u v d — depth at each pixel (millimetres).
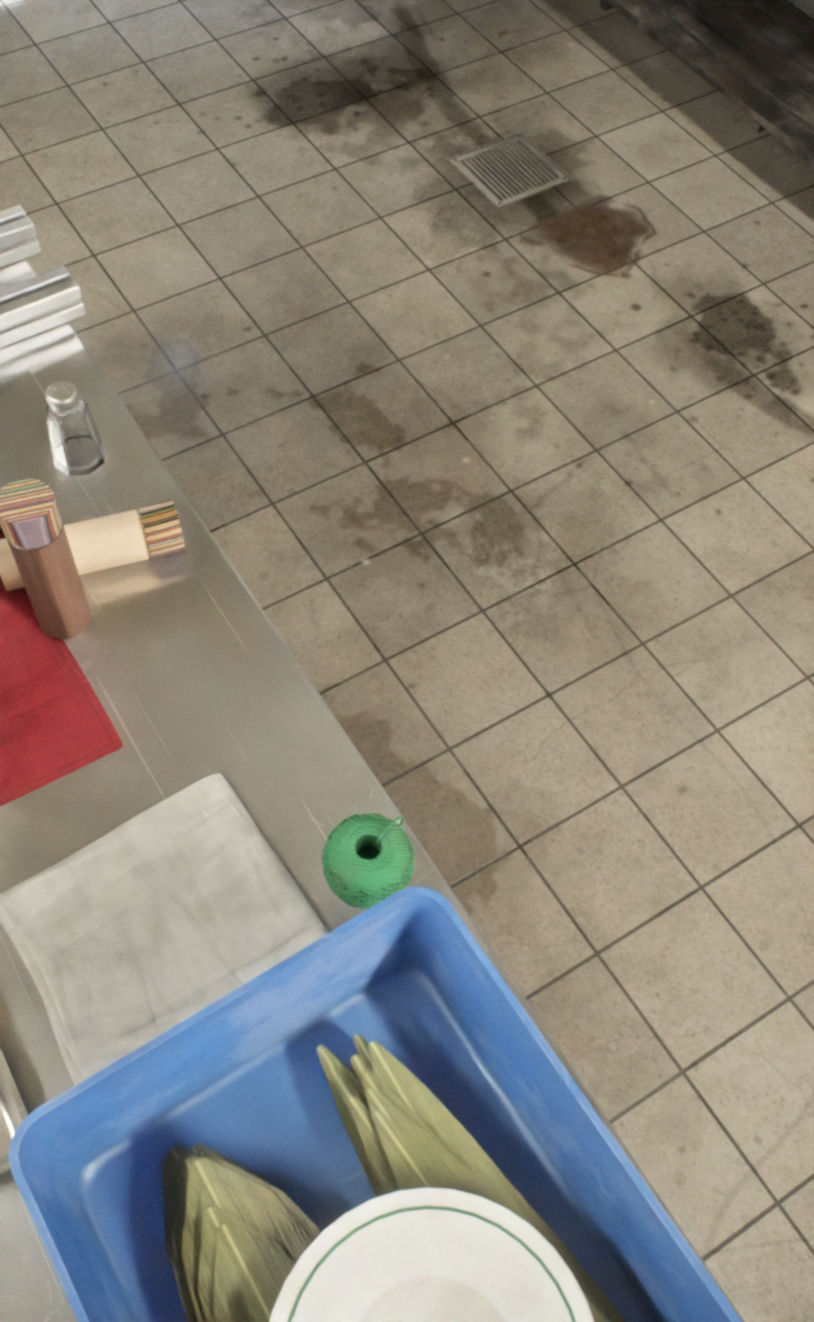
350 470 2289
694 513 2255
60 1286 814
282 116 2883
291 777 1026
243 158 2792
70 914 950
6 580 1090
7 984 924
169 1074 816
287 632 2086
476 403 2392
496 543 2204
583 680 2050
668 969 1783
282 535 2200
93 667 1080
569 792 1935
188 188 2728
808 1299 1553
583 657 2075
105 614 1111
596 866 1868
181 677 1077
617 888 1849
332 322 2505
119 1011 911
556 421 2372
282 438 2328
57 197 2698
